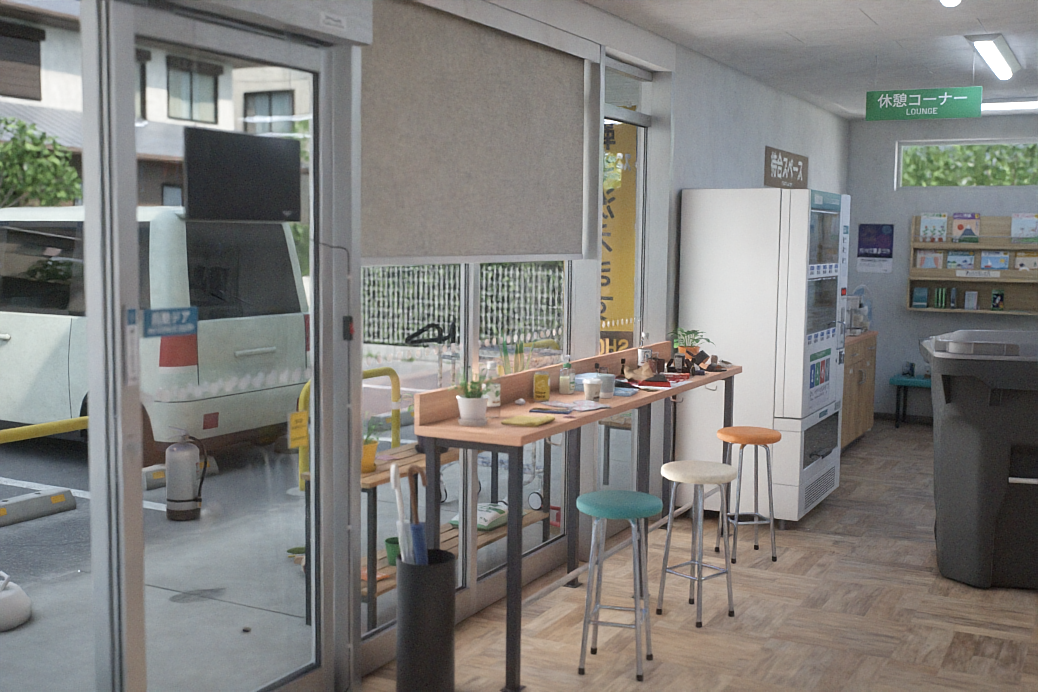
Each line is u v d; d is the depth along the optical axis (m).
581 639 4.474
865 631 4.601
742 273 6.141
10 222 7.850
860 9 5.217
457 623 4.642
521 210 4.837
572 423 4.172
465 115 4.394
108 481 2.982
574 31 5.043
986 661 4.283
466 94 4.394
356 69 3.651
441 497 6.672
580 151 5.327
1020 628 4.654
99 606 3.024
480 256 4.539
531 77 4.860
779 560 5.609
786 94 8.159
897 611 4.854
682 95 6.287
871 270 10.034
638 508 3.998
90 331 2.960
